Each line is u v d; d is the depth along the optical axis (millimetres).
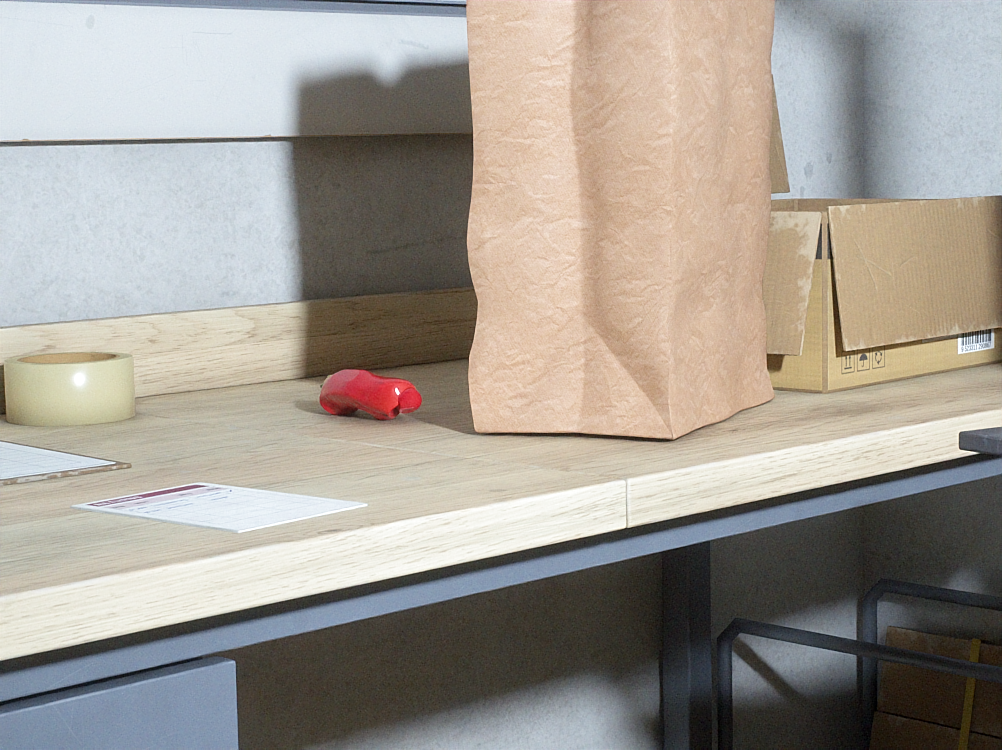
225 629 1165
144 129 1817
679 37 1474
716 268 1566
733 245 1596
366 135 1995
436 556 1226
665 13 1453
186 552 1125
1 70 1716
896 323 1797
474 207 1526
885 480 1597
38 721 1078
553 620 2248
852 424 1568
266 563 1138
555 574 1349
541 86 1507
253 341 1913
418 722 2120
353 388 1637
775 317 1749
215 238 1902
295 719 2006
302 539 1157
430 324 2064
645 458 1422
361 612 1235
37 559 1115
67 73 1760
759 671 2505
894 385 1805
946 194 2501
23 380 1656
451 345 2086
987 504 2502
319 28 1945
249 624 1177
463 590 1292
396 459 1441
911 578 2591
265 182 1938
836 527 2593
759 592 2494
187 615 1103
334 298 1987
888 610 2620
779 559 2517
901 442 1548
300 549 1154
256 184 1931
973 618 2532
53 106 1753
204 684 1151
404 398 1615
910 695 2560
